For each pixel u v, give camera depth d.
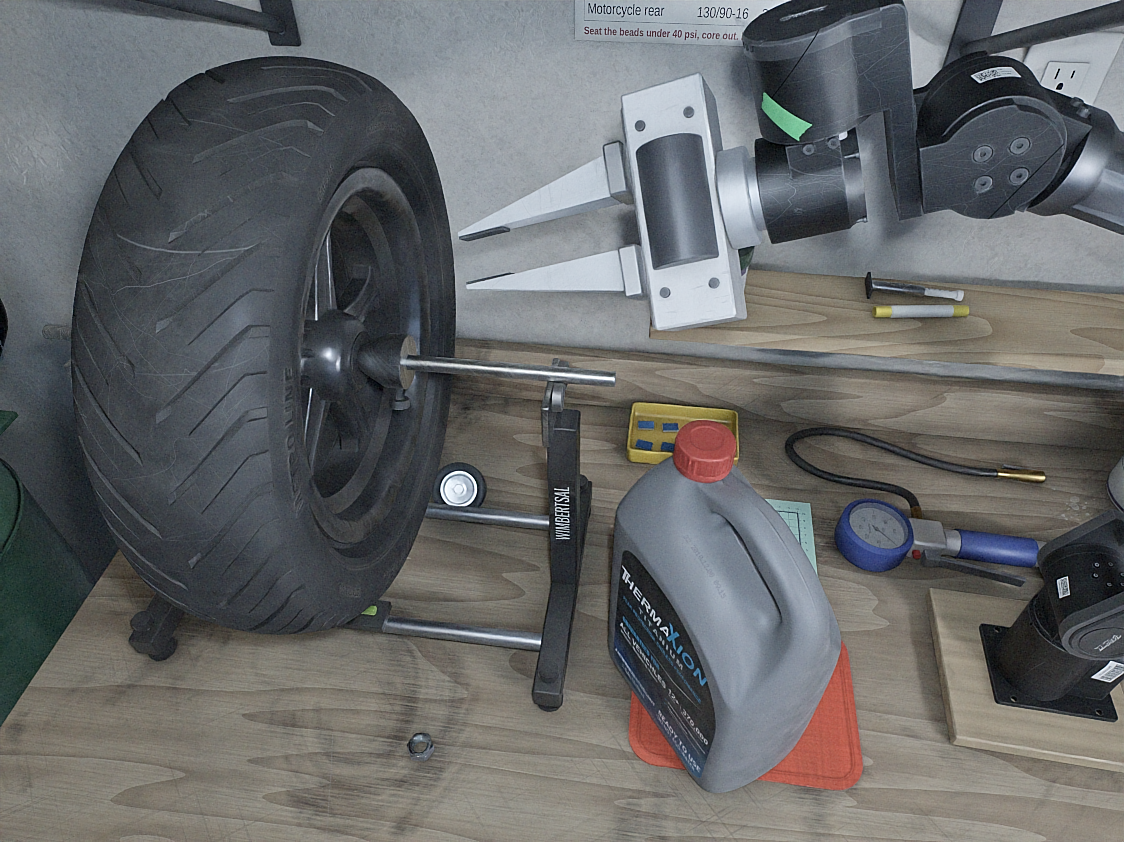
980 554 0.798
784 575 0.490
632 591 0.607
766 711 0.536
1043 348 0.724
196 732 0.697
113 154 0.863
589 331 0.944
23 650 0.993
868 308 0.771
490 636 0.723
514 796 0.655
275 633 0.532
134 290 0.396
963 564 0.788
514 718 0.703
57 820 0.645
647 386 0.959
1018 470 0.893
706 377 0.936
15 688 1.000
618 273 0.464
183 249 0.397
